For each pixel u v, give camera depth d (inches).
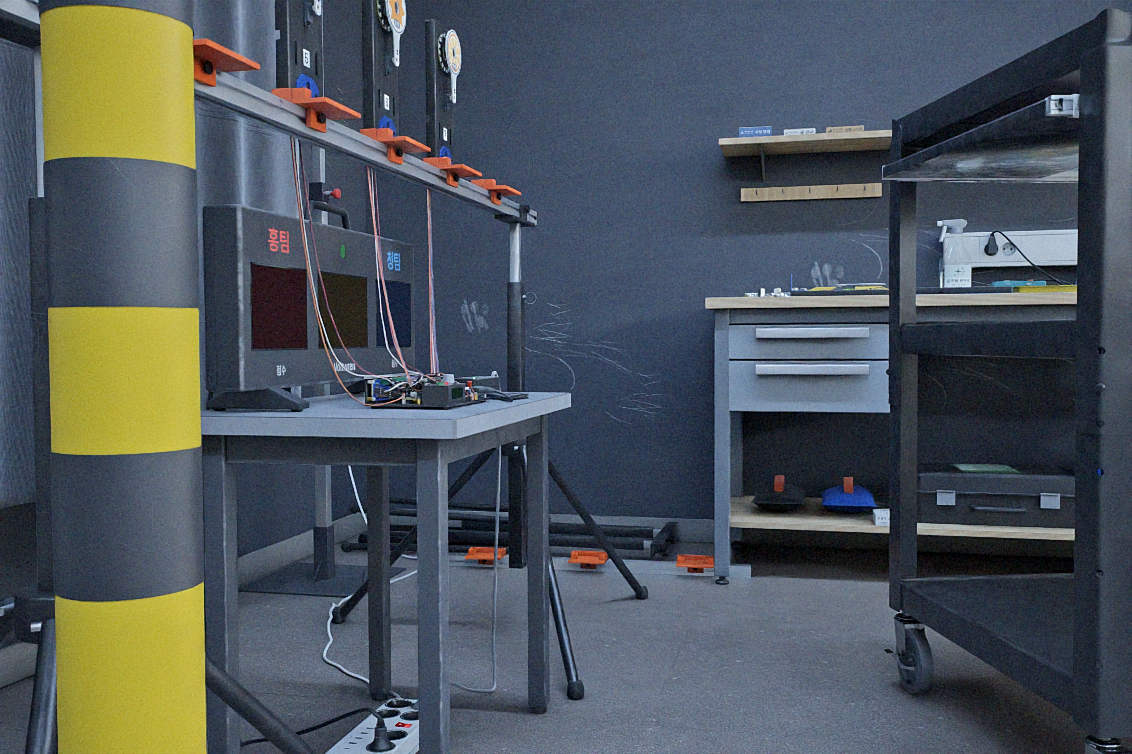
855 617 97.31
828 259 128.18
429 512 52.02
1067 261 119.92
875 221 126.71
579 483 136.71
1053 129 58.06
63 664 14.43
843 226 127.61
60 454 14.26
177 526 14.60
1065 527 107.26
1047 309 101.97
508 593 107.06
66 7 13.90
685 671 81.81
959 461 125.53
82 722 14.28
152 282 14.24
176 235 14.51
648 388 134.06
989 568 117.58
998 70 62.13
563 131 135.35
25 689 78.60
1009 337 61.06
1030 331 58.79
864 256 127.17
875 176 126.50
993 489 108.66
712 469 132.54
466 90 138.22
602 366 135.37
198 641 15.09
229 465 55.16
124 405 14.12
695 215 131.78
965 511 109.43
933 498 110.08
